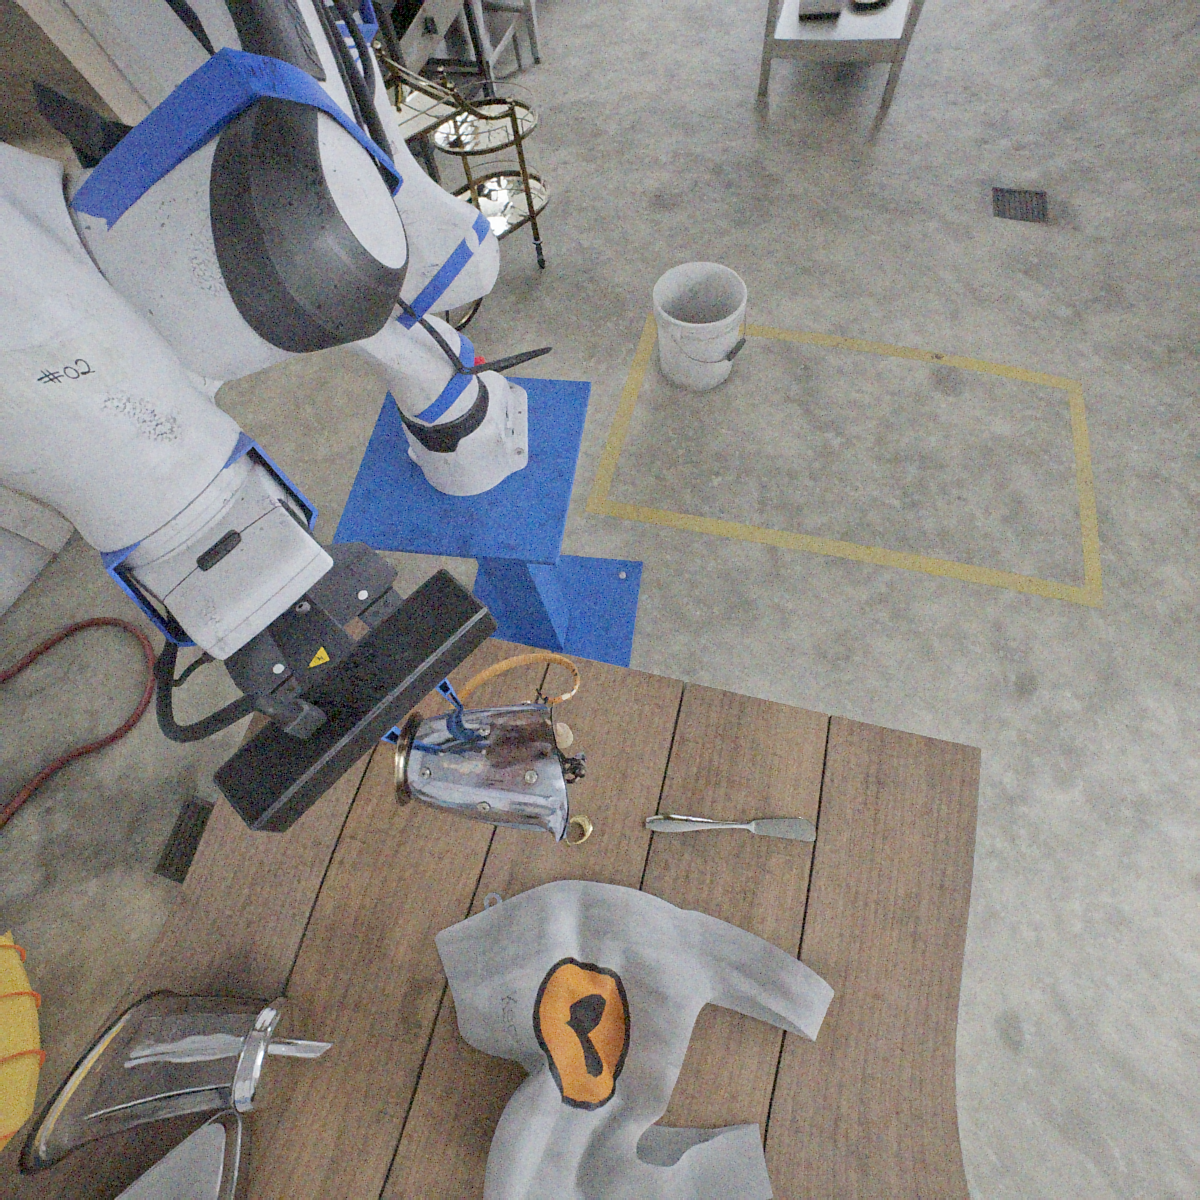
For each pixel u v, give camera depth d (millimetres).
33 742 1591
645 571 1694
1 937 1257
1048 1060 1181
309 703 243
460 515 938
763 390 1933
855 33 2438
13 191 245
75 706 1627
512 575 1236
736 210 2308
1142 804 1361
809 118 2577
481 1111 514
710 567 1687
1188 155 2270
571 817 616
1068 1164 1136
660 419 1911
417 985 561
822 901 571
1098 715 1454
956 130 2491
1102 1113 1158
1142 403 1837
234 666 347
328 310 270
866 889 573
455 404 817
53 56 2964
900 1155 486
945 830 589
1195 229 2124
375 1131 512
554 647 1597
